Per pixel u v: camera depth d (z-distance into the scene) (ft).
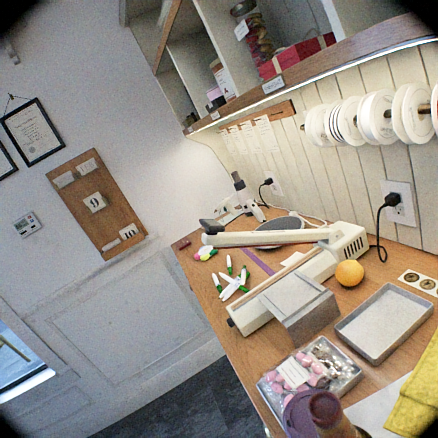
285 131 2.826
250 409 4.360
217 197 4.835
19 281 4.002
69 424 4.923
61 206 3.981
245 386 1.683
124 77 3.837
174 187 4.521
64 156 3.826
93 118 3.837
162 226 4.616
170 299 5.014
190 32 2.796
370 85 1.627
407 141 1.291
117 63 3.750
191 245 4.266
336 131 1.661
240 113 3.504
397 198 1.872
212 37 1.915
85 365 4.742
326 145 1.915
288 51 1.448
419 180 1.684
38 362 4.877
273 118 2.821
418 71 1.283
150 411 5.171
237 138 3.903
